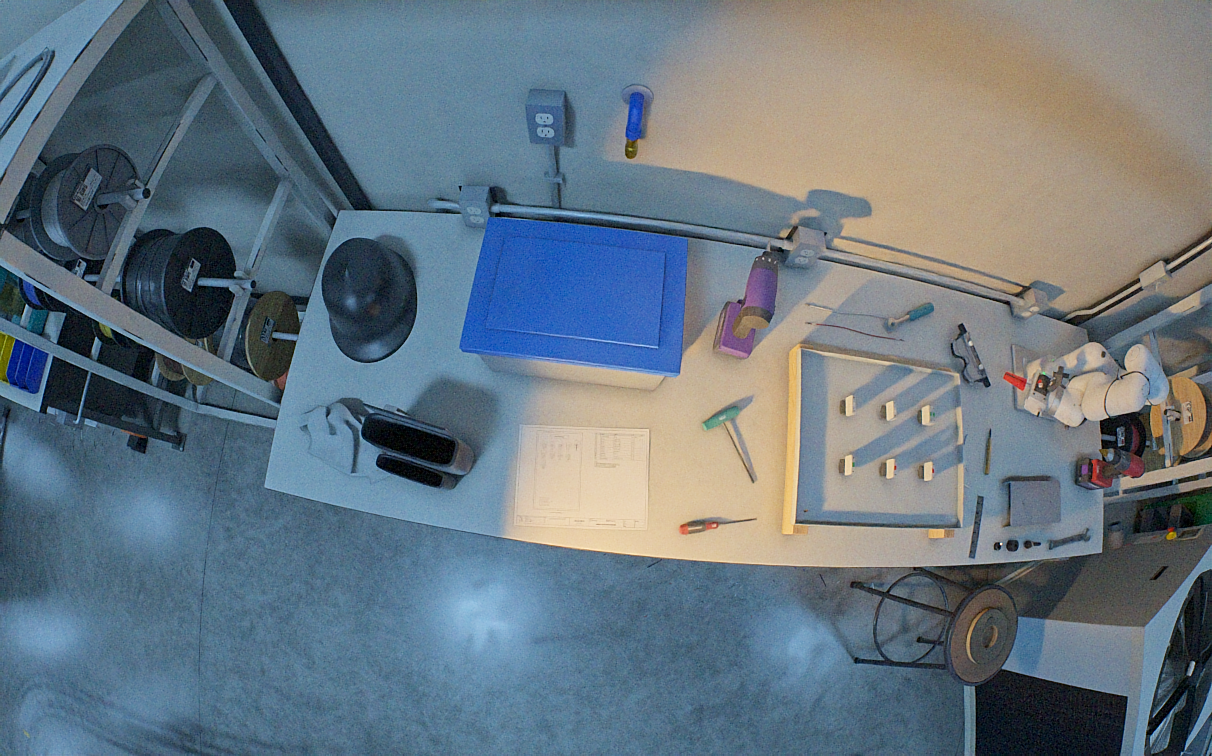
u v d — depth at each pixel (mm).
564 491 1052
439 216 1237
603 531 1030
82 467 1920
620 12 673
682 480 1058
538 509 1042
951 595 1771
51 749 1369
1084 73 464
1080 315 1147
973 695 1572
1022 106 604
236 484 1925
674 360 914
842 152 885
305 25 696
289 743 1606
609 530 1030
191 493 1907
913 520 960
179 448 1958
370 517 1899
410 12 689
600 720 1682
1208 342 965
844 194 1010
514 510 1042
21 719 1385
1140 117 460
